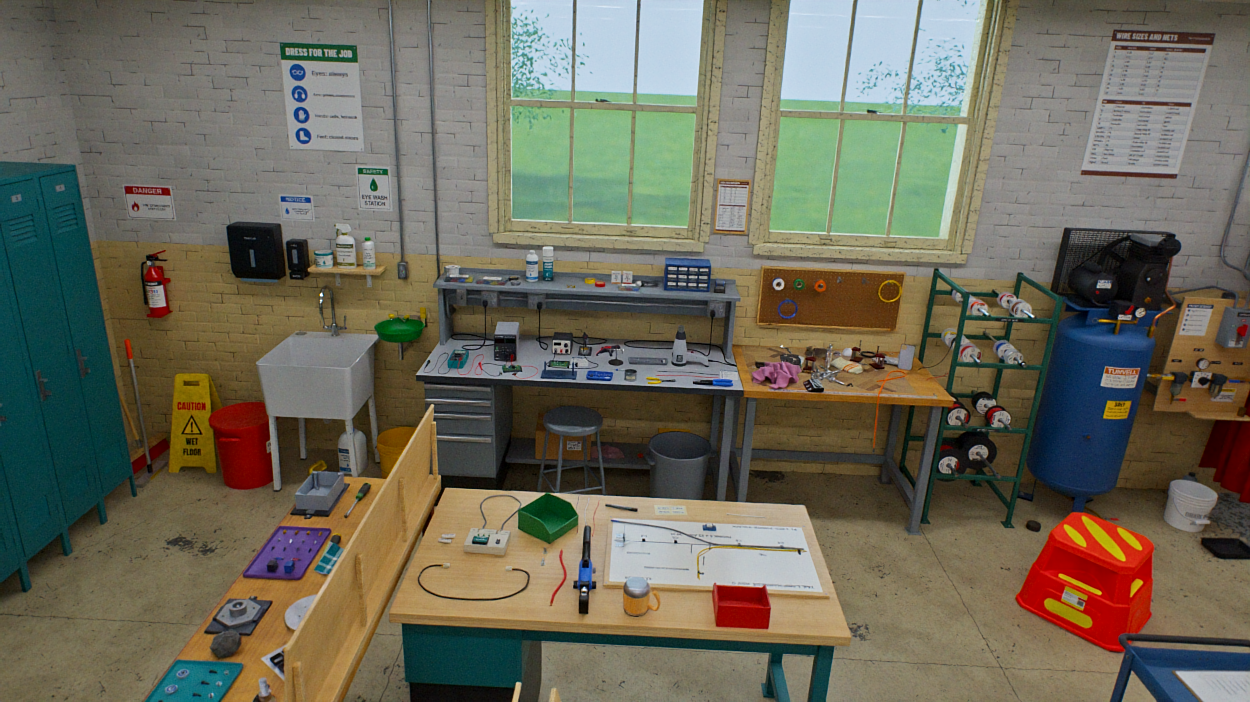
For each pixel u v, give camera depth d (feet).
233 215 16.433
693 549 9.849
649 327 16.953
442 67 15.332
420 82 15.437
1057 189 15.724
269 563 9.169
